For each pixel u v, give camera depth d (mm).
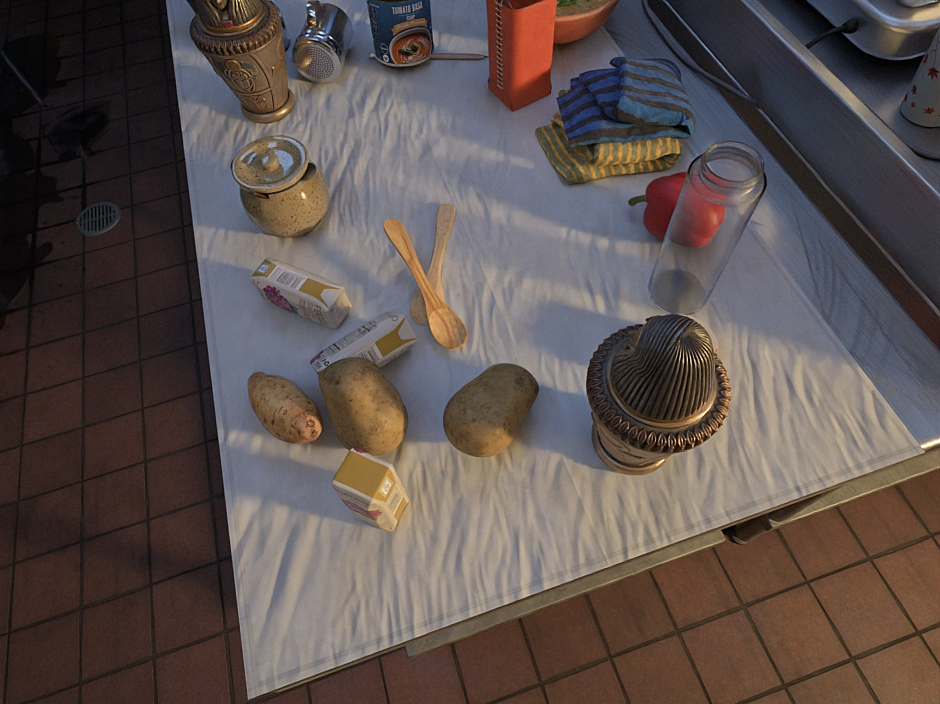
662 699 1231
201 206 754
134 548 1441
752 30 761
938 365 595
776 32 727
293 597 517
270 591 520
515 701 1243
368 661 1294
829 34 790
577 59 860
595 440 560
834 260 664
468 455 572
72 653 1333
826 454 555
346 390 516
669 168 745
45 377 1694
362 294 673
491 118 808
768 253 672
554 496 548
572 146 724
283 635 502
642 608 1317
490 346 631
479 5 939
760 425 572
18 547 1458
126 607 1375
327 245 712
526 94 798
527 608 1100
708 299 646
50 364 1714
